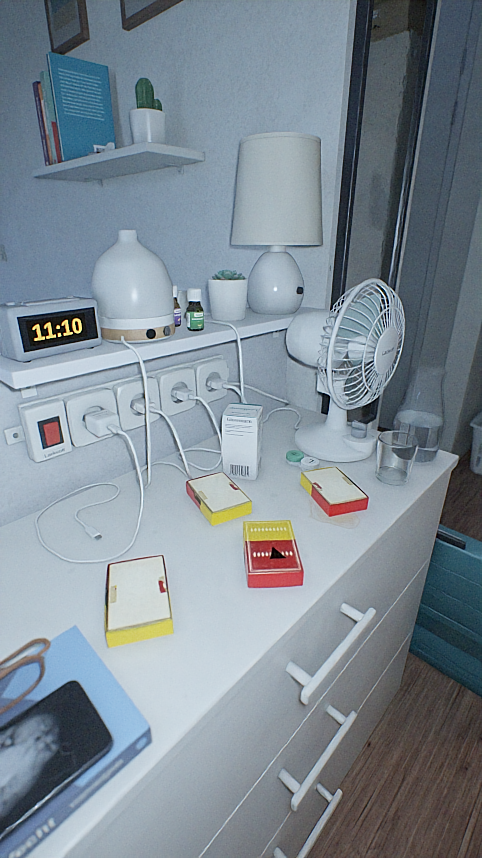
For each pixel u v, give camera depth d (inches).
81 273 64.89
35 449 23.43
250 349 36.11
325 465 30.09
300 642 19.51
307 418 38.04
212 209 42.89
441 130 79.59
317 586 19.56
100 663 15.05
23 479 24.66
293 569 19.33
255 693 17.48
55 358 20.72
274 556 20.12
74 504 25.60
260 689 17.73
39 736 12.51
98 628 17.42
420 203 85.73
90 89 45.50
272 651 16.96
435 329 91.06
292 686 20.37
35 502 25.63
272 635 17.13
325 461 30.64
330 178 33.48
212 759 16.30
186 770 15.04
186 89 40.68
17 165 68.86
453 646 43.97
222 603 18.64
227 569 20.56
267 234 29.16
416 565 32.41
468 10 71.88
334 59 30.67
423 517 29.75
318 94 32.20
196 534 23.01
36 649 15.56
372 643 29.33
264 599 18.85
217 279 30.26
